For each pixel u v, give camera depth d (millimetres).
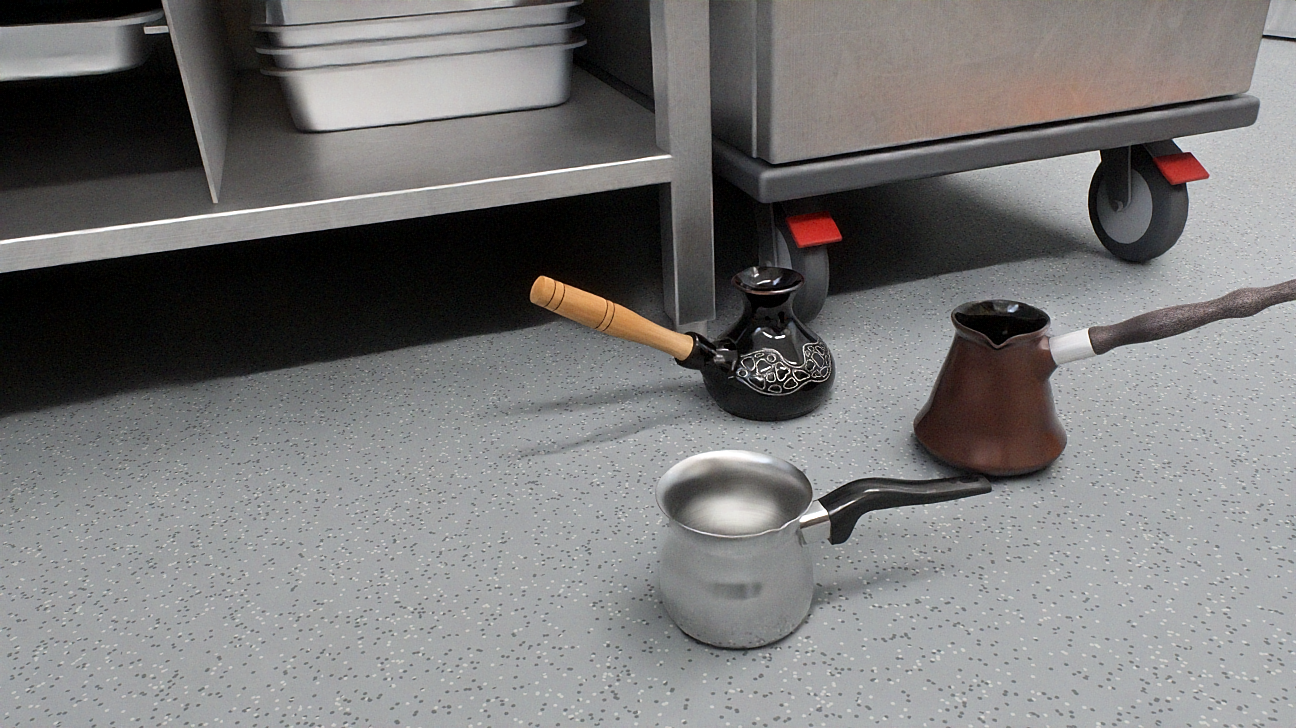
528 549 725
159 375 1015
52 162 985
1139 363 930
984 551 698
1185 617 633
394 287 1196
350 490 808
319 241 1359
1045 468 785
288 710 601
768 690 593
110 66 811
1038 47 938
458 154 946
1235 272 1102
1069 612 641
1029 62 941
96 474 853
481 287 1183
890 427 850
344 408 932
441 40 1021
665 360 986
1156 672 594
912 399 891
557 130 1011
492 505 778
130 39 811
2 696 629
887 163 932
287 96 1028
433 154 950
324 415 922
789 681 599
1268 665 596
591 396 927
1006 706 575
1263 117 1646
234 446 881
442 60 1029
